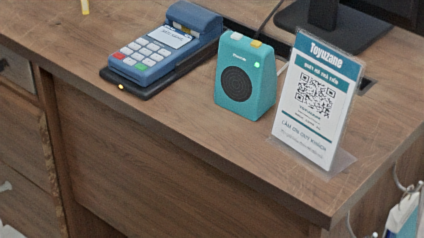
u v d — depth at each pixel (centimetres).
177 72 107.0
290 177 91.8
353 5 117.6
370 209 105.6
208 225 114.5
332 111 88.0
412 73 109.4
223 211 109.7
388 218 106.8
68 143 132.5
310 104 90.3
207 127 99.6
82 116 124.0
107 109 117.3
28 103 128.2
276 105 103.4
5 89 131.5
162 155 113.2
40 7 125.0
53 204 139.4
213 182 107.5
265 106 100.6
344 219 97.9
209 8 124.3
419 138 110.6
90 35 118.0
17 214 154.8
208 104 103.6
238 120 100.8
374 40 115.0
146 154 116.2
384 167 94.9
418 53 113.6
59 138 132.0
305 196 89.2
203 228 116.0
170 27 112.1
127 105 103.9
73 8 124.7
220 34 112.6
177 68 106.5
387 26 117.6
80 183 137.5
